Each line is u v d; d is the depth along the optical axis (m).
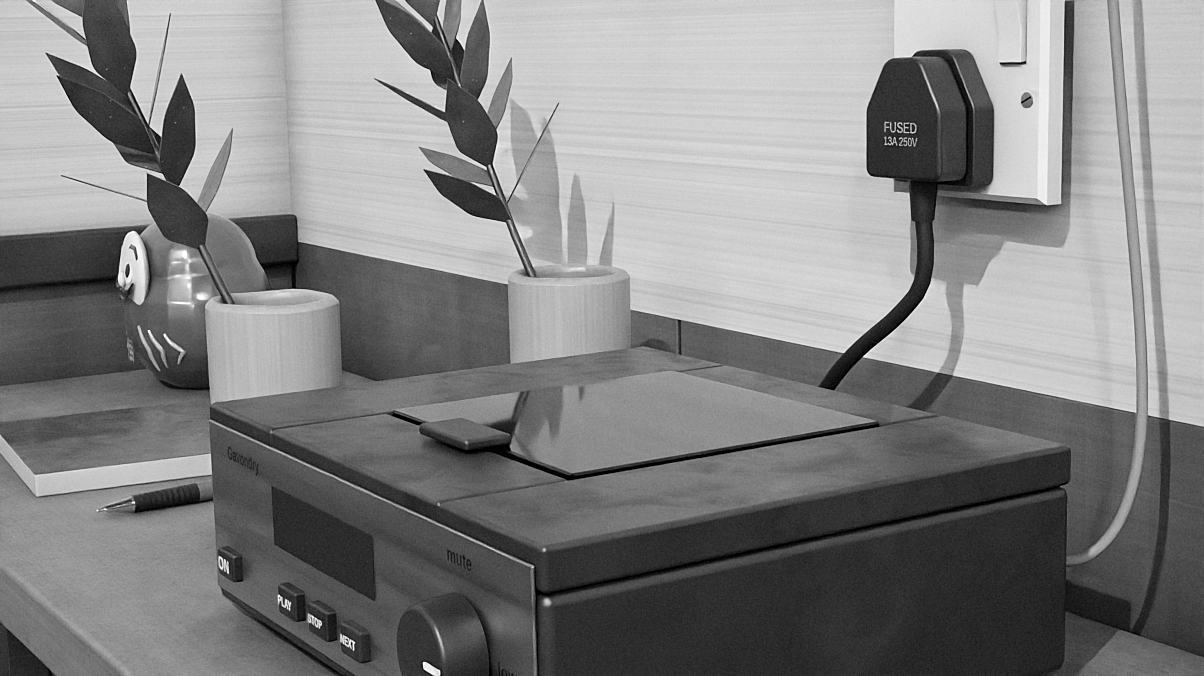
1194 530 0.675
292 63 1.330
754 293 0.888
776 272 0.871
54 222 1.266
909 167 0.713
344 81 1.258
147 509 0.899
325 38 1.278
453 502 0.561
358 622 0.619
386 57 1.200
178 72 1.301
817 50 0.829
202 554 0.824
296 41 1.320
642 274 0.969
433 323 1.181
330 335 0.815
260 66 1.333
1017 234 0.735
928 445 0.624
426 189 1.170
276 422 0.686
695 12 0.905
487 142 0.896
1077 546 0.725
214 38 1.312
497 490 0.576
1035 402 0.736
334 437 0.657
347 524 0.618
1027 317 0.735
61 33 1.253
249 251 1.213
